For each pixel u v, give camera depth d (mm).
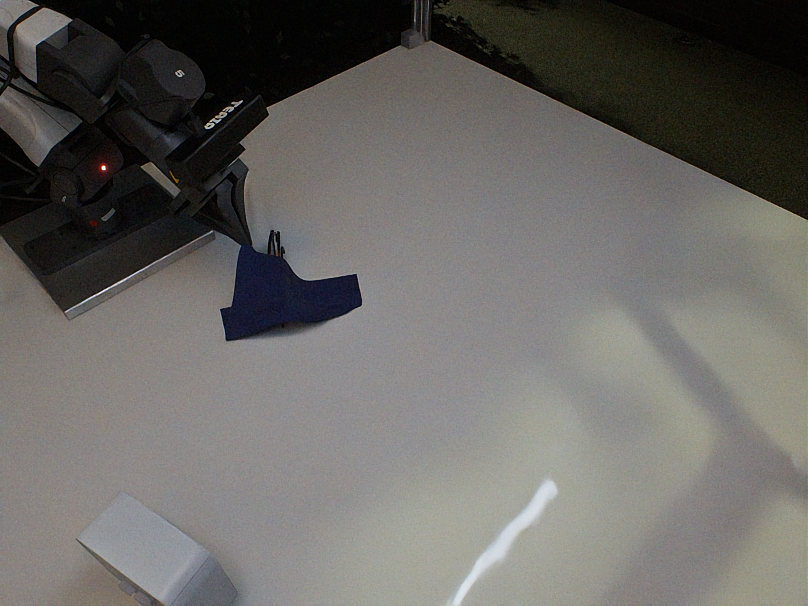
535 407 712
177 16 2342
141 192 919
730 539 614
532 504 637
